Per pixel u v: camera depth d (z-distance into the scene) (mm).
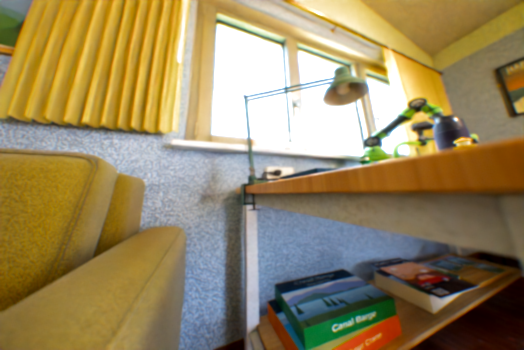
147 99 555
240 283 593
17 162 269
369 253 850
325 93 547
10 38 505
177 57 589
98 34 565
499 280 709
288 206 305
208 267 567
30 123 481
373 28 1452
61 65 489
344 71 553
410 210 125
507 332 610
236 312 569
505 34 1358
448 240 105
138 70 589
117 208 368
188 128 723
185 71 700
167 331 231
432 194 113
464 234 99
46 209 262
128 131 571
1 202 243
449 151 83
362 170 128
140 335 142
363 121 1222
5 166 260
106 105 504
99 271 203
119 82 558
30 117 450
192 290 535
